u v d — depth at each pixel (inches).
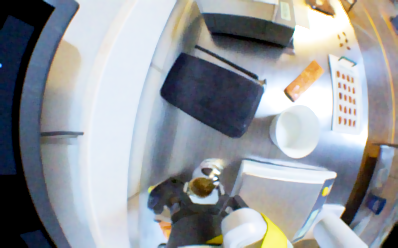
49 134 3.42
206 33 13.49
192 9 14.60
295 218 6.48
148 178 13.40
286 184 7.38
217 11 9.40
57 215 3.27
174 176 12.58
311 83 9.45
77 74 5.63
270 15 7.65
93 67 6.26
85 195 5.60
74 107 5.86
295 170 8.44
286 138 10.03
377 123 22.21
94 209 5.43
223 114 10.97
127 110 8.40
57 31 2.09
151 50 9.32
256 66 11.61
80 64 5.64
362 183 21.56
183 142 12.74
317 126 7.16
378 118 22.02
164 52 14.20
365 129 6.65
